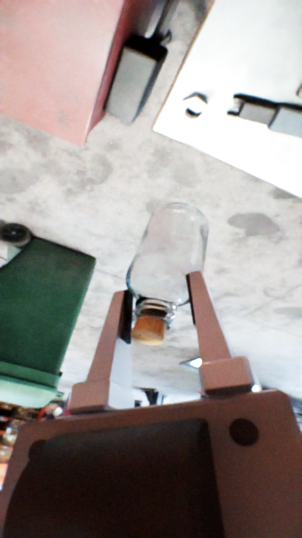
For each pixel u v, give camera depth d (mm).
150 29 774
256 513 53
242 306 2228
